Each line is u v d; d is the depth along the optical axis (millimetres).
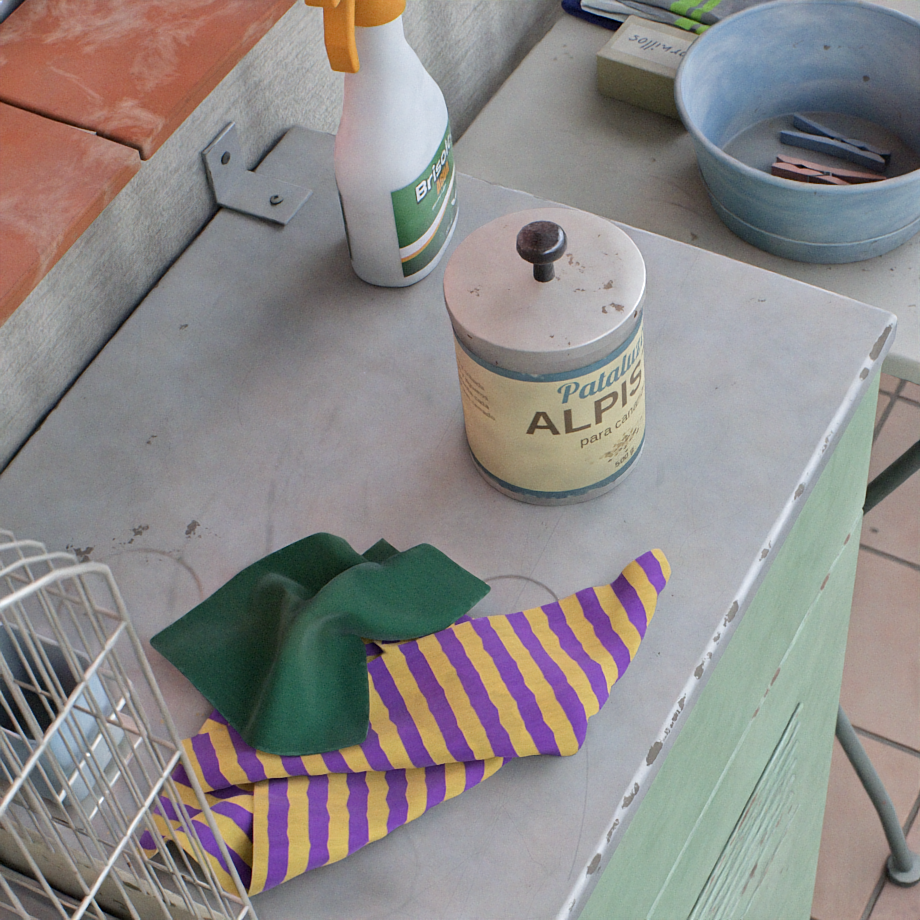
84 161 911
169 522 936
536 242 837
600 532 931
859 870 1773
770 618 1006
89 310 984
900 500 2000
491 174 1237
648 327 1002
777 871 1339
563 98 1278
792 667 1116
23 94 934
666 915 1042
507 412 883
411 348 995
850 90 1250
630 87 1259
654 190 1228
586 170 1238
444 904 826
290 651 848
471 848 840
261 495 944
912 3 1336
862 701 1870
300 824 832
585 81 1287
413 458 956
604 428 900
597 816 849
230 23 967
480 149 1250
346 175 951
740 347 995
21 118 925
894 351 1153
